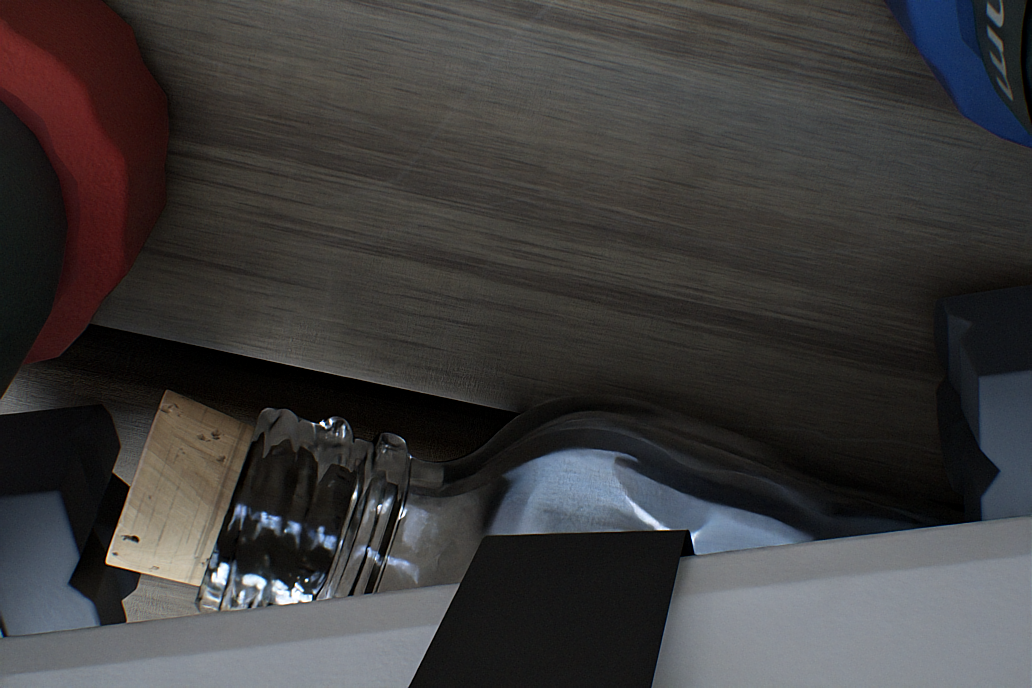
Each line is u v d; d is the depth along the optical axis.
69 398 0.168
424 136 0.156
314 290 0.162
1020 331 0.144
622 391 0.166
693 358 0.165
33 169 0.128
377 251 0.161
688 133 0.156
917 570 0.102
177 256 0.161
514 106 0.155
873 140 0.156
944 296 0.162
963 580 0.101
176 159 0.157
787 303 0.163
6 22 0.133
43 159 0.131
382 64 0.154
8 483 0.144
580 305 0.163
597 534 0.110
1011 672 0.093
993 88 0.130
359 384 0.179
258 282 0.162
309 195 0.159
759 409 0.167
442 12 0.152
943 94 0.154
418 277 0.162
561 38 0.152
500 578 0.105
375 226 0.160
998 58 0.114
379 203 0.159
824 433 0.168
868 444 0.169
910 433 0.168
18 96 0.131
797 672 0.096
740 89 0.154
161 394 0.169
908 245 0.160
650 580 0.102
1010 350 0.141
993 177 0.157
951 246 0.160
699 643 0.099
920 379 0.166
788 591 0.102
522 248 0.161
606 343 0.164
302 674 0.101
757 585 0.103
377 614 0.106
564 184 0.158
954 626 0.097
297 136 0.156
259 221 0.160
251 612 0.109
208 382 0.172
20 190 0.124
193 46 0.153
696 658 0.098
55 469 0.145
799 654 0.097
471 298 0.163
